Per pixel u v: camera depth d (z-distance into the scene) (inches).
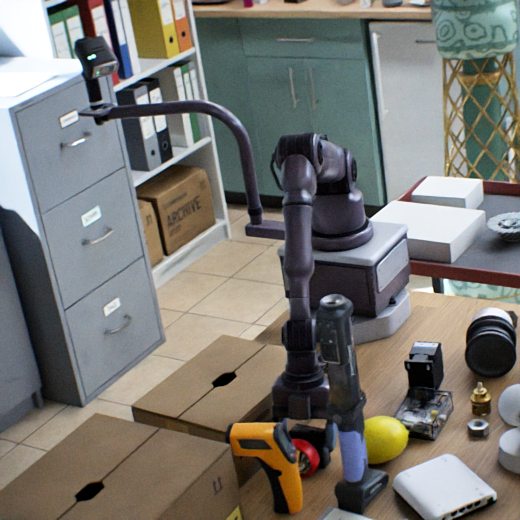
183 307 171.04
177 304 172.21
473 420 75.52
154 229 175.86
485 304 90.92
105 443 68.73
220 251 187.59
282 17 178.80
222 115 89.57
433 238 100.28
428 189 109.93
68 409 148.91
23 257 141.56
